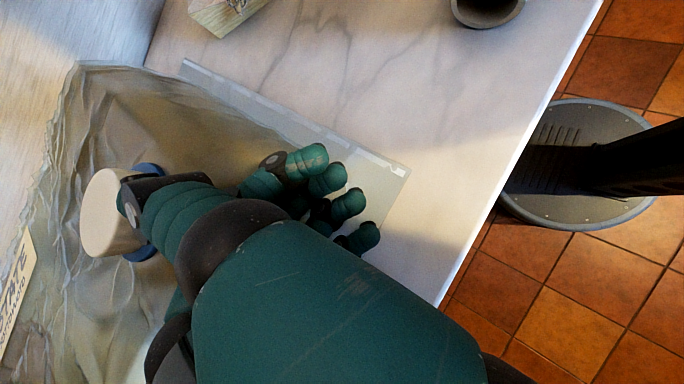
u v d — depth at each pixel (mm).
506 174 136
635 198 610
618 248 764
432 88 159
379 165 169
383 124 172
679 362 683
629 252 753
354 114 184
